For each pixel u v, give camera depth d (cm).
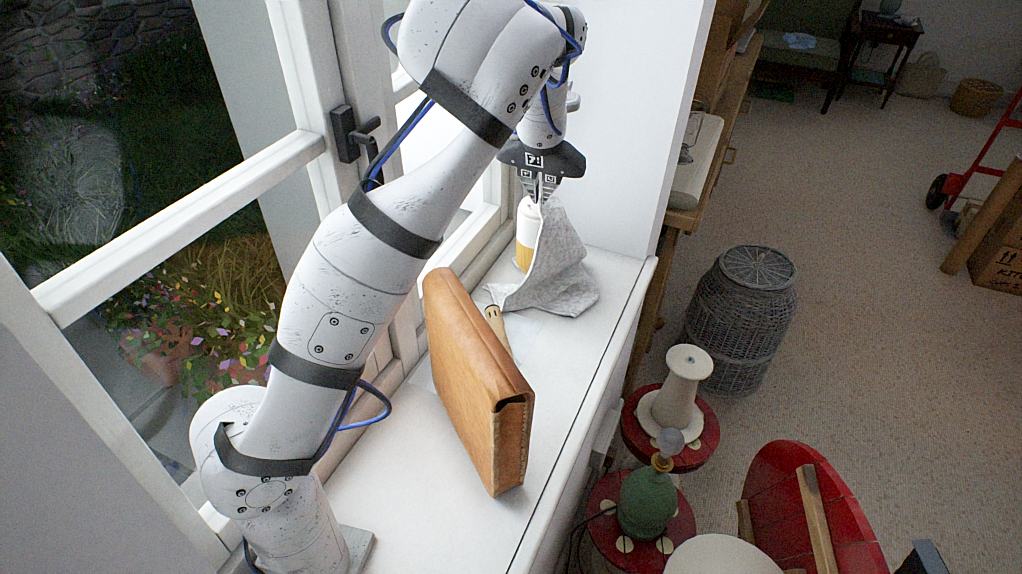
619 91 102.7
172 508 57.6
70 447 12.2
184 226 49.6
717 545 119.6
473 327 70.7
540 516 79.2
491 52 37.8
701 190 141.8
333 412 49.7
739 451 187.9
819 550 103.7
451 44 38.0
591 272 120.1
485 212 117.7
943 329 233.4
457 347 71.5
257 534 56.0
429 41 38.3
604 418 150.7
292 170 59.9
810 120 385.9
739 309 180.5
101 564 13.9
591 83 104.0
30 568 12.1
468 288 112.8
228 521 66.8
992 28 387.5
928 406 203.2
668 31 92.8
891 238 282.2
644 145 107.1
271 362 45.1
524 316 109.6
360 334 45.1
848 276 258.7
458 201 43.6
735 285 179.1
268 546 57.8
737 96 194.9
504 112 39.6
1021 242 236.7
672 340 226.1
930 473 182.6
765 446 134.5
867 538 92.2
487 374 65.9
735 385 200.4
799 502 116.2
